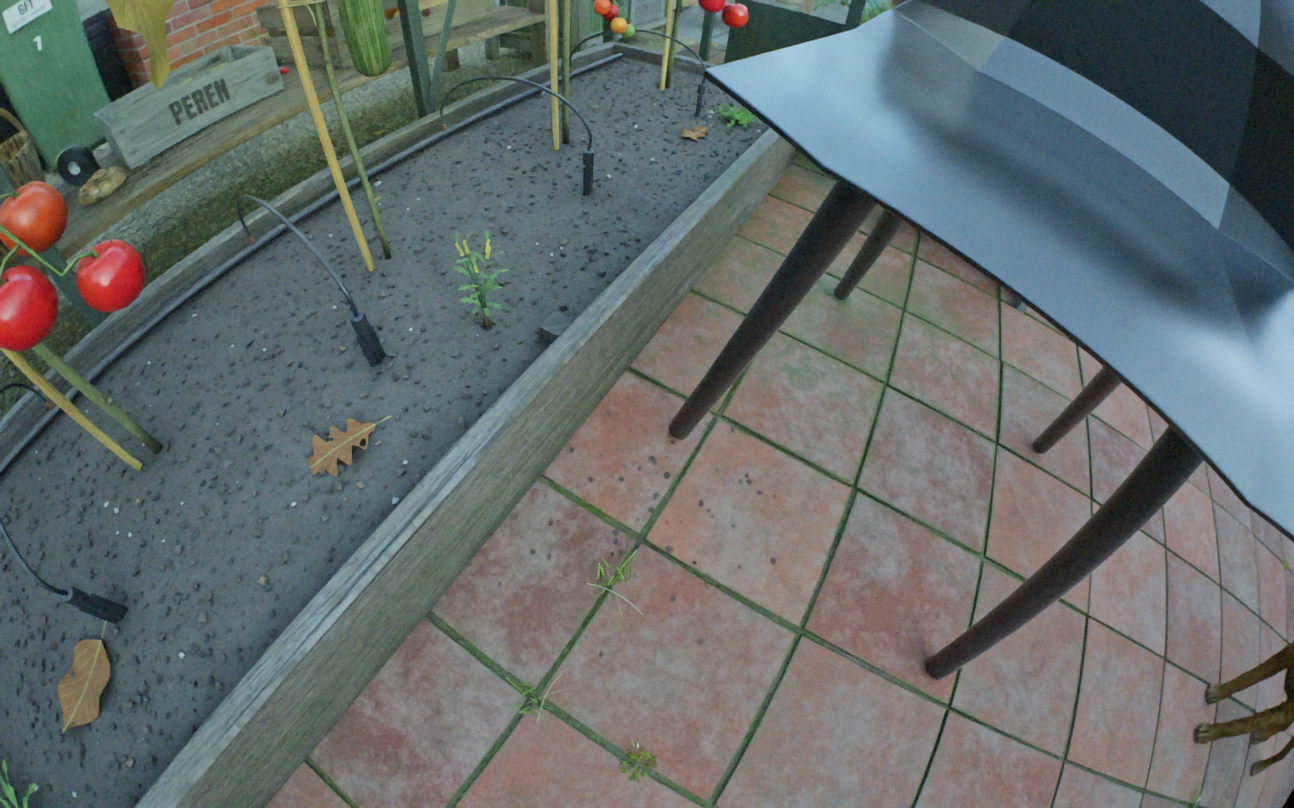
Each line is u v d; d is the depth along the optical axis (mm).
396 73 1527
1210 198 232
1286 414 107
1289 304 152
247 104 777
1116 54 255
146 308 554
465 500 427
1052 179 224
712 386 506
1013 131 284
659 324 713
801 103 248
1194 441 122
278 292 583
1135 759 296
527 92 972
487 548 518
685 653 452
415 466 436
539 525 537
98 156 734
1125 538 221
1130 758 299
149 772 240
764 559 513
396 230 666
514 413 440
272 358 513
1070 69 303
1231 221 217
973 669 418
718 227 753
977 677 411
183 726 271
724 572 505
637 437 613
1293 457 93
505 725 406
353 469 432
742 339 444
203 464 426
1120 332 154
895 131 236
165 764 247
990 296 820
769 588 493
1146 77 241
